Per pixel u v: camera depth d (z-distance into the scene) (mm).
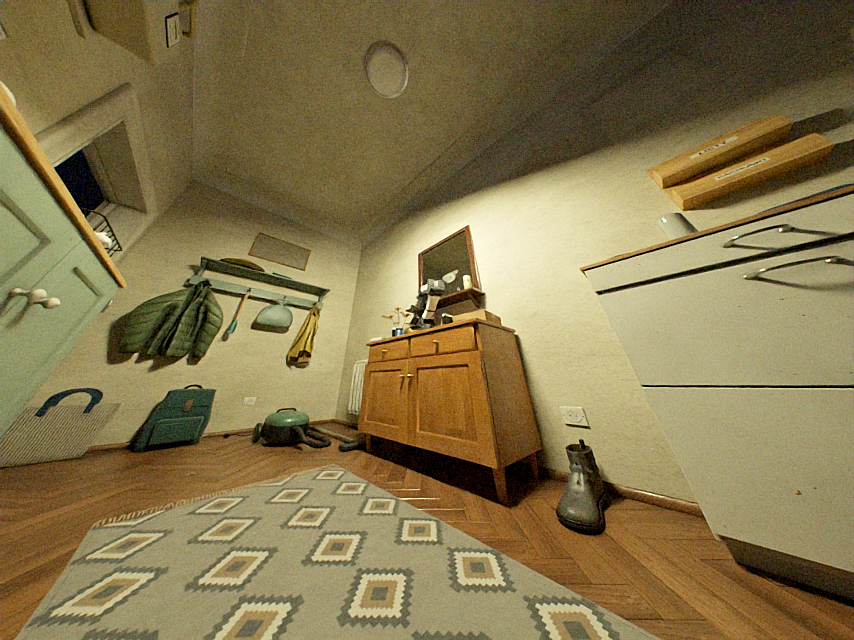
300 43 1458
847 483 401
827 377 446
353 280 3120
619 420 819
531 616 364
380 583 426
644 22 1298
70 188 2508
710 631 343
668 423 569
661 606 382
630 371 842
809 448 435
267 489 812
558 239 1225
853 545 381
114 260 1551
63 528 609
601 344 933
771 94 827
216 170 2305
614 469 786
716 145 825
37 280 428
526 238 1375
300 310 2469
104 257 576
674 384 584
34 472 1010
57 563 489
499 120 1880
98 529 600
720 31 1014
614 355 891
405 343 1271
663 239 906
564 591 409
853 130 675
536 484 839
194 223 2120
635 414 795
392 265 2527
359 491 789
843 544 387
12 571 469
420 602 389
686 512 645
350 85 1667
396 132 1983
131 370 1540
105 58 901
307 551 510
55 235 421
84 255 517
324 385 2335
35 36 676
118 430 1415
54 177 360
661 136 1039
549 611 371
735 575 441
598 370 911
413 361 1167
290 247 2663
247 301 2163
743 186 781
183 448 1368
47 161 339
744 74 902
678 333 609
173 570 461
